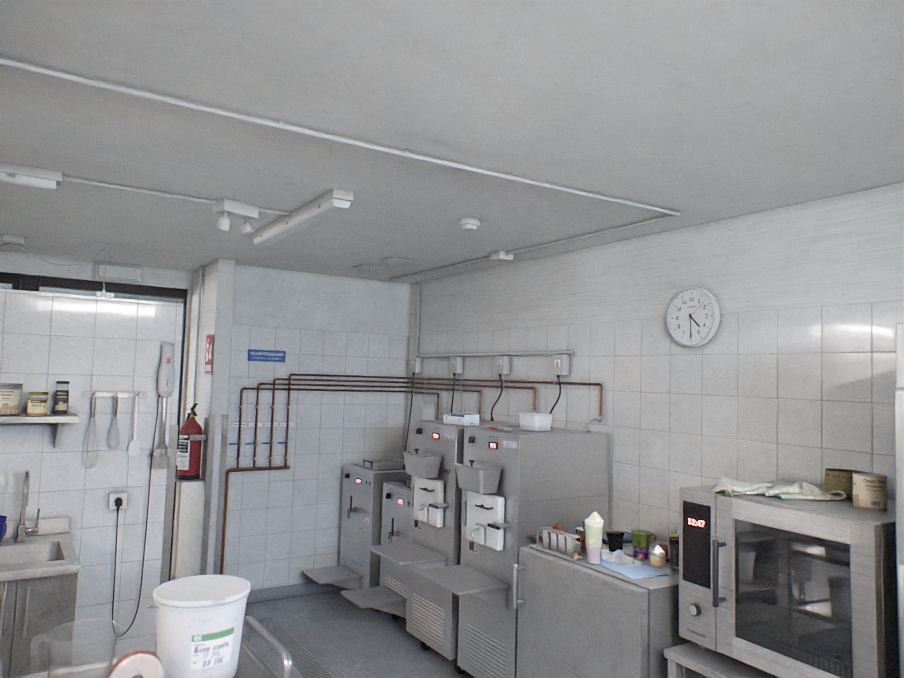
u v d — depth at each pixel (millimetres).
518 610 3462
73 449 3774
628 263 4053
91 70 2017
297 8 1630
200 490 5271
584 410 4286
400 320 6222
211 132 2486
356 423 5964
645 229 3795
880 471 2840
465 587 3620
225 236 4371
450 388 5562
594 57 1822
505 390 4981
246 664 2258
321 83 2036
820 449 3046
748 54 1789
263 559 5517
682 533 2818
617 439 4042
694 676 2777
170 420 4031
